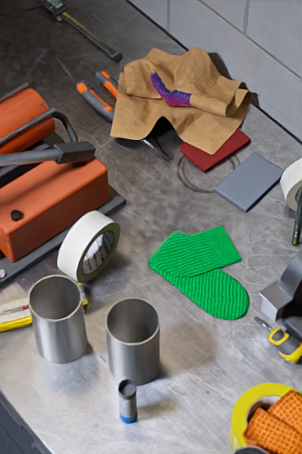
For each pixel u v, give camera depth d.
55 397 1.406
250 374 1.426
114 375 1.415
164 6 1.839
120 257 1.549
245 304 1.490
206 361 1.439
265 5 1.583
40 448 1.431
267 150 1.678
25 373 1.429
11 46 1.830
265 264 1.539
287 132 1.740
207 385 1.416
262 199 1.615
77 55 1.816
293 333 1.445
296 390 1.356
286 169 1.548
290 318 1.447
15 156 1.407
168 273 1.524
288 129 1.732
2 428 2.148
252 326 1.474
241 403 1.345
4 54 1.818
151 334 1.416
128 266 1.539
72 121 1.719
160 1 1.840
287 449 1.293
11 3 1.901
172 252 1.537
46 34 1.849
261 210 1.602
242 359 1.441
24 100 1.529
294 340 1.419
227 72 1.789
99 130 1.706
